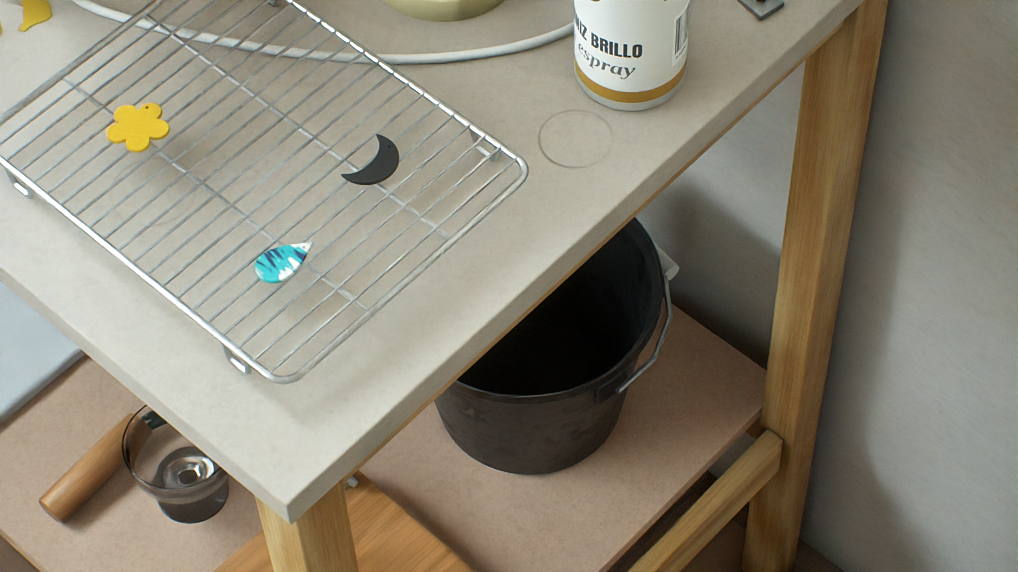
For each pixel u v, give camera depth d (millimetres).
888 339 1729
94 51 1282
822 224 1570
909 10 1449
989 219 1534
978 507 1797
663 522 2079
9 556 2072
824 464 1937
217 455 1153
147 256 1218
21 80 1296
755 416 1822
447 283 1203
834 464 1924
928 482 1828
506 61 1296
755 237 1772
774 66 1294
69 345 1856
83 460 1770
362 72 1293
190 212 1236
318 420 1154
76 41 1313
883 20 1424
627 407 1825
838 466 1921
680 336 1865
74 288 1207
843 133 1486
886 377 1768
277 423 1153
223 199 1218
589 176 1244
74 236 1228
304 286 1204
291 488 1130
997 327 1612
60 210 1214
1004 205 1511
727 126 1347
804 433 1822
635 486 1781
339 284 1180
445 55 1292
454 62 1296
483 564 1742
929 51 1461
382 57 1292
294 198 1215
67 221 1234
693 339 1863
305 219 1231
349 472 1211
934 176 1548
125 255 1195
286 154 1258
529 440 1718
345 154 1257
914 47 1470
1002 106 1444
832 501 1971
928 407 1752
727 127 1348
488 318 1189
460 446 1793
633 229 1732
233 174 1251
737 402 1825
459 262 1211
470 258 1213
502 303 1195
